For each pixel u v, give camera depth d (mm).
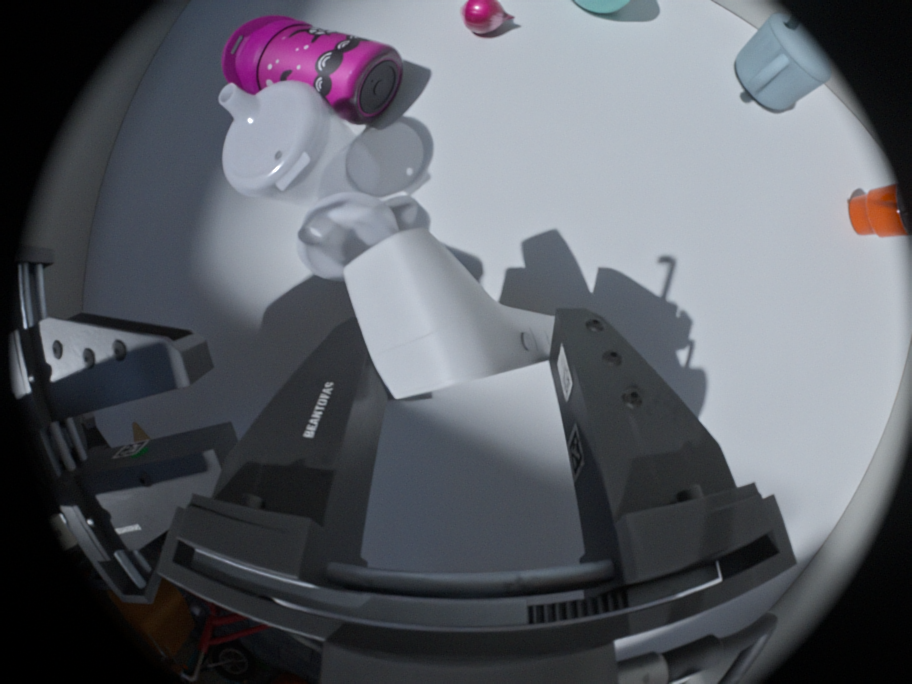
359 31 229
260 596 857
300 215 260
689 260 220
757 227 204
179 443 83
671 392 80
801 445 216
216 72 255
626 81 206
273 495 63
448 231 244
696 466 63
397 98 235
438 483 272
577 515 258
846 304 190
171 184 281
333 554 60
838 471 207
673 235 219
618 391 82
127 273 312
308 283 266
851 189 169
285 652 1744
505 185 234
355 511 77
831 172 174
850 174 166
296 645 1671
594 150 220
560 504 259
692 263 220
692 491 53
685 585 55
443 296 85
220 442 85
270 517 53
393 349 89
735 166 200
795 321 207
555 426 251
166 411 324
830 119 160
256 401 291
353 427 83
